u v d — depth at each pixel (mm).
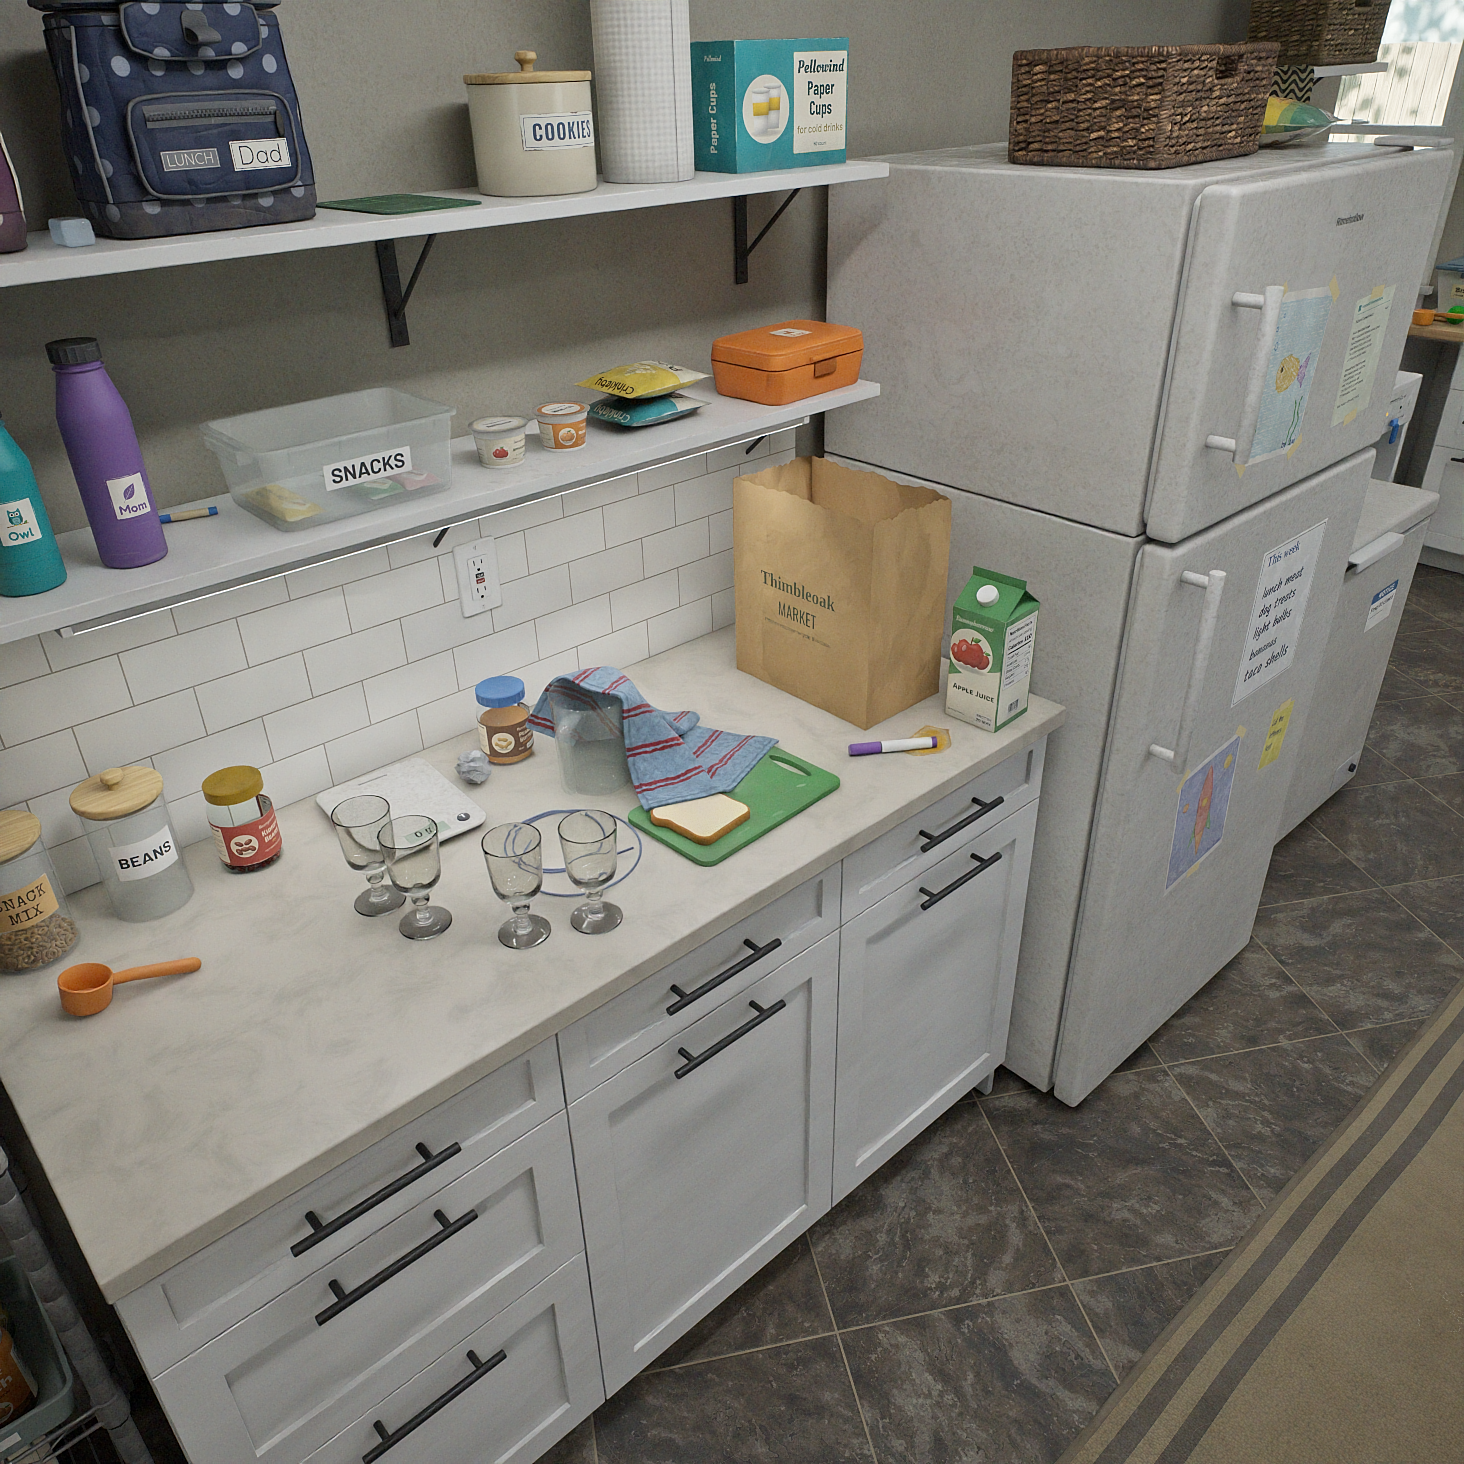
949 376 1857
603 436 1644
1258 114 1750
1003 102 2175
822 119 1657
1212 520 1723
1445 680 3801
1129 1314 1936
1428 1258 2005
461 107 1494
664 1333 1776
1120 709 1840
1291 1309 1931
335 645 1638
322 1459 1347
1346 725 3020
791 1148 1851
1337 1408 1790
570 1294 1567
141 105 1089
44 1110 1197
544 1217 1466
